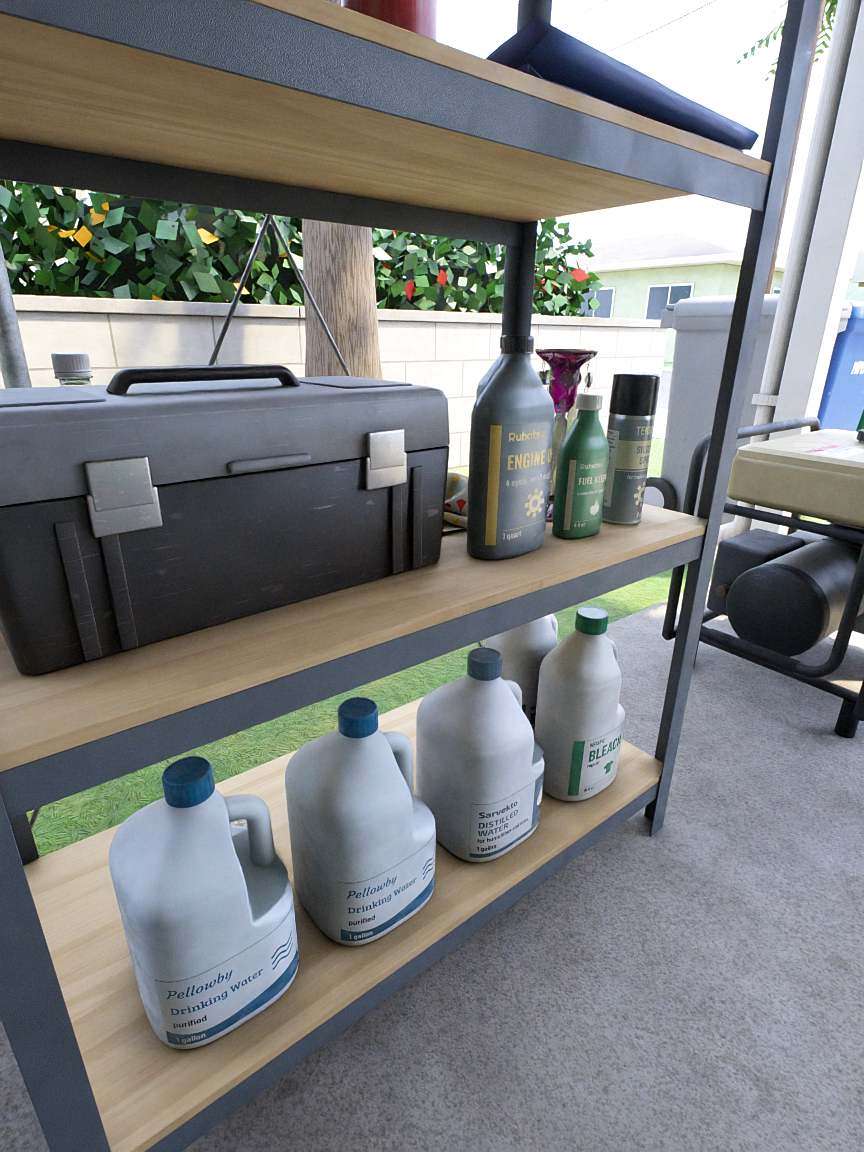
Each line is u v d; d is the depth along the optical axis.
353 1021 0.644
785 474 1.235
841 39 1.588
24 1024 0.410
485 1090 0.655
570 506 0.718
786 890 0.897
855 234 1.689
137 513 0.432
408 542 0.617
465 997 0.746
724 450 0.766
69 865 0.774
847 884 0.908
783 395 1.867
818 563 1.291
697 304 2.258
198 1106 0.539
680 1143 0.614
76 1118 0.459
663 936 0.826
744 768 1.149
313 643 0.484
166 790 0.546
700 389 2.350
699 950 0.808
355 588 0.589
